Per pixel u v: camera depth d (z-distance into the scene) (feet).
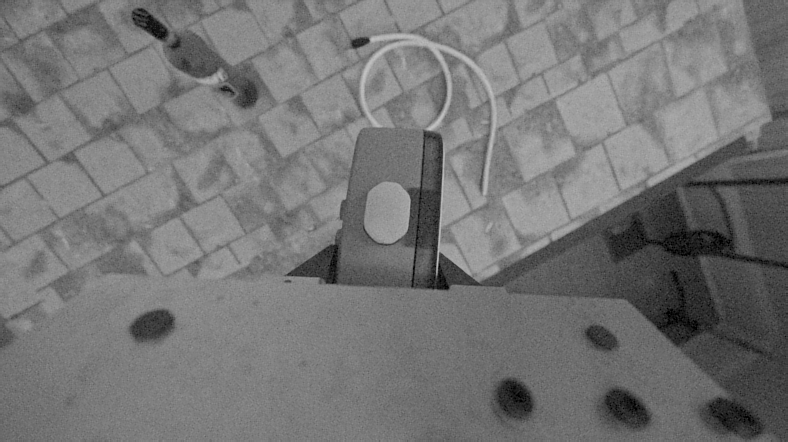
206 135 1.149
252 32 1.113
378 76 1.185
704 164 1.421
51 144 1.097
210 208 1.192
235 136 1.161
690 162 1.400
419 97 1.215
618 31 1.264
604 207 1.387
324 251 0.348
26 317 1.184
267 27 1.116
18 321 1.183
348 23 1.144
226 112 1.145
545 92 1.269
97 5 1.048
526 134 1.293
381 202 0.310
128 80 1.093
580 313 0.211
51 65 1.060
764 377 3.641
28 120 1.078
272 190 1.207
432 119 1.234
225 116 1.146
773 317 3.759
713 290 4.271
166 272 1.211
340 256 0.317
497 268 1.375
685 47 1.312
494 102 1.237
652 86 1.323
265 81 1.143
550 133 1.305
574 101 1.294
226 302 0.178
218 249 1.219
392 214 0.307
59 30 1.047
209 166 1.167
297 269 0.302
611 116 1.323
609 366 0.172
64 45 1.056
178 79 1.110
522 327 0.191
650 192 1.412
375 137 0.358
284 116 1.170
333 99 1.180
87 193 1.135
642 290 4.194
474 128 1.259
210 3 1.084
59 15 1.041
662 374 0.171
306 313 0.178
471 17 1.190
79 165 1.118
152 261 1.198
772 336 3.870
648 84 1.320
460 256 1.346
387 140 0.355
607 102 1.311
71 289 1.181
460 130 1.254
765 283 3.653
